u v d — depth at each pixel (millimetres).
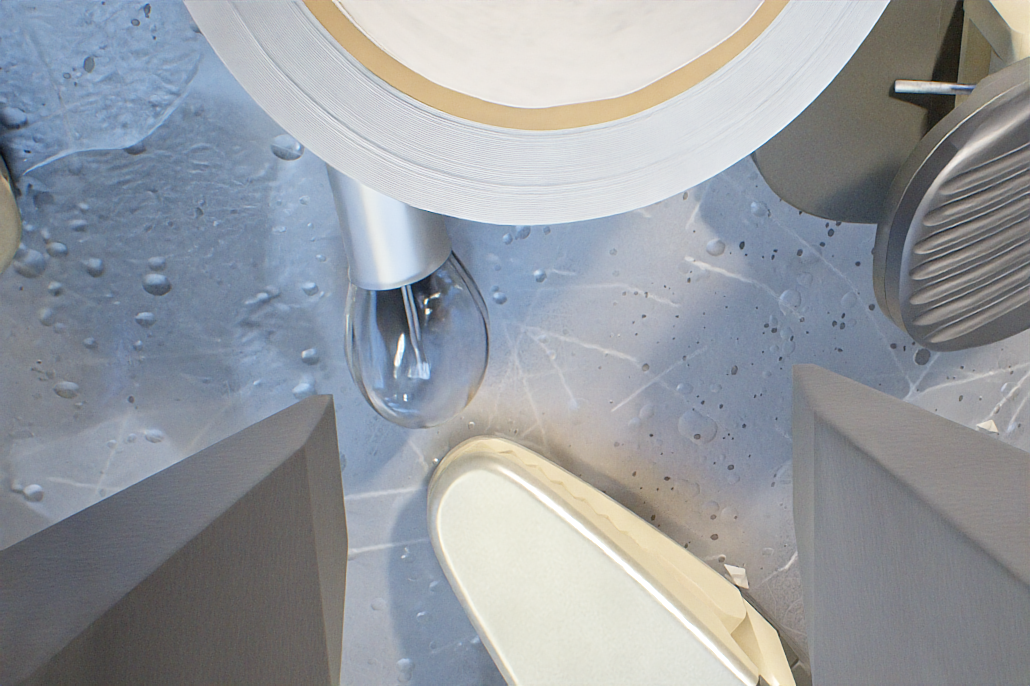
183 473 134
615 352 382
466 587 376
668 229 374
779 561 413
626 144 312
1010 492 121
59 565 115
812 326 391
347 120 298
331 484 153
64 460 360
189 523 122
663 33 316
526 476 373
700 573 397
